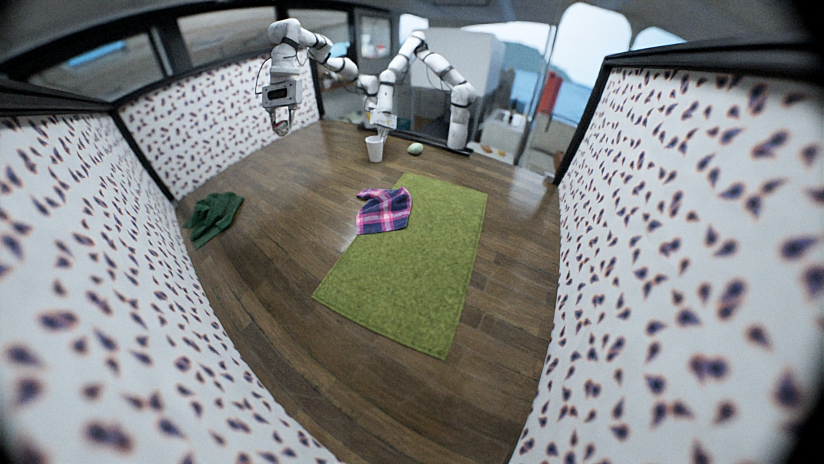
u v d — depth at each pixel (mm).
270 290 489
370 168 909
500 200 751
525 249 583
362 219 662
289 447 188
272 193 797
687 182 133
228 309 435
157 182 649
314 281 516
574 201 589
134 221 283
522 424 262
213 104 780
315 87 1285
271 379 331
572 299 378
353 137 1179
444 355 384
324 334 418
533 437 215
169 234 486
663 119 186
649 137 229
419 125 3439
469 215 686
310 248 594
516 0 1239
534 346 379
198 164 850
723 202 75
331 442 255
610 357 182
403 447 254
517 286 496
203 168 887
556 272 516
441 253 577
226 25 1332
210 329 330
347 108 2597
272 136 1218
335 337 415
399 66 817
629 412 101
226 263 541
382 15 2179
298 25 401
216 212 645
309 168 930
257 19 1526
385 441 263
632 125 293
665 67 155
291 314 447
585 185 528
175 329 213
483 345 396
